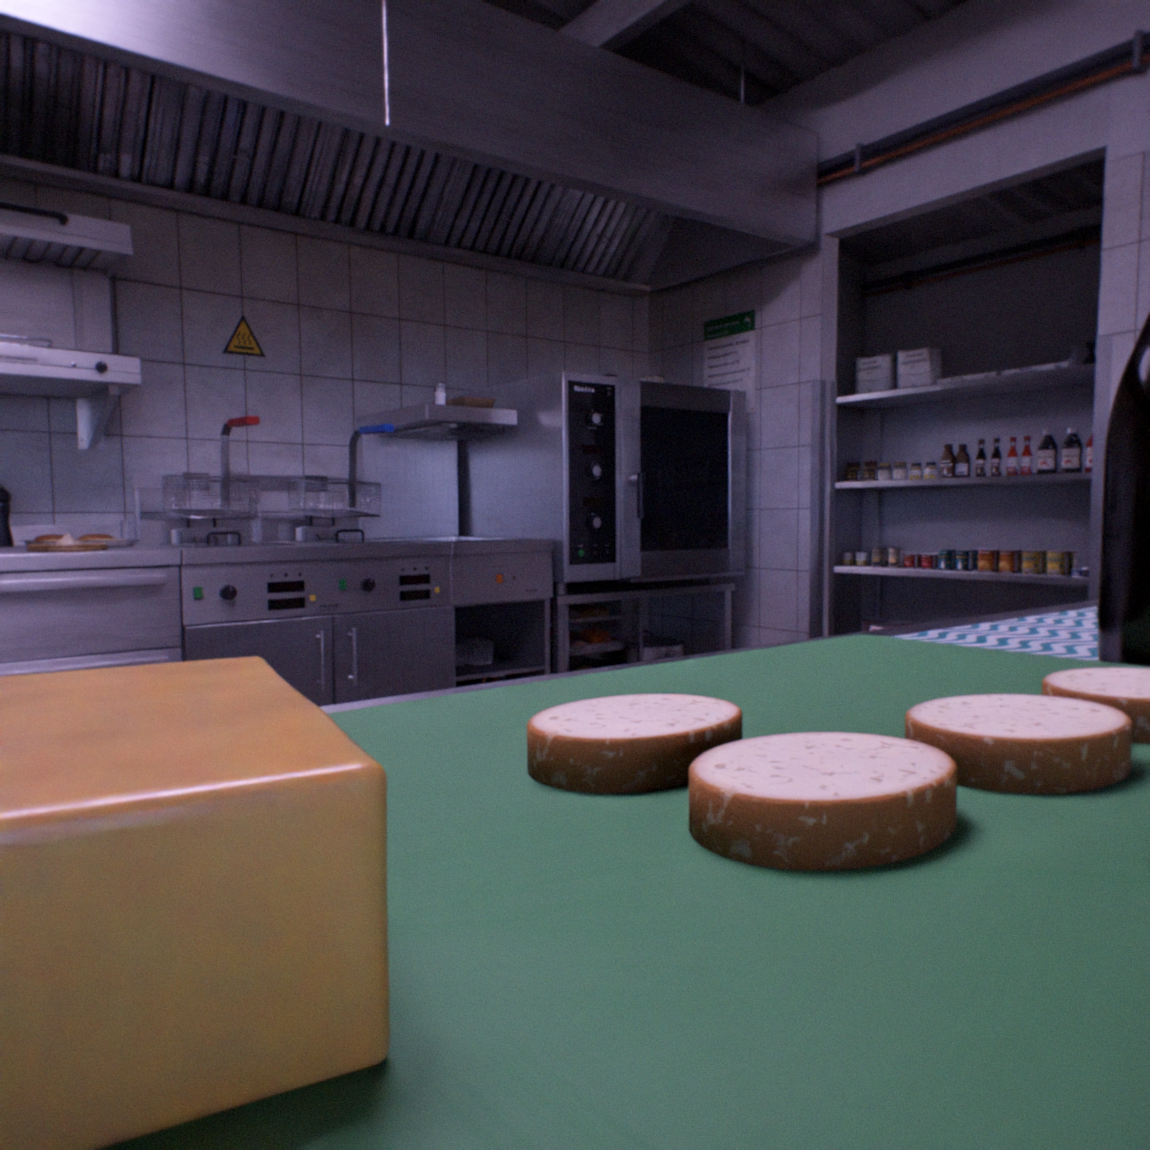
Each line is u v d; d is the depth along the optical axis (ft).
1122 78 8.756
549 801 0.720
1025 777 0.736
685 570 11.268
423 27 7.964
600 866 0.587
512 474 10.924
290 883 0.356
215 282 10.246
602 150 9.200
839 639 1.626
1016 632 2.034
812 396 11.698
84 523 9.568
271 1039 0.355
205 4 6.896
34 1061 0.319
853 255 16.874
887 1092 0.361
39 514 9.324
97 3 6.475
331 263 11.039
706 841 0.615
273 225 10.459
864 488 16.790
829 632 11.948
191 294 10.100
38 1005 0.319
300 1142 0.335
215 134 9.423
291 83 7.299
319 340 10.989
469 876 0.573
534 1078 0.370
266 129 9.530
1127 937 0.491
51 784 0.348
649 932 0.495
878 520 17.284
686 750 0.761
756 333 12.406
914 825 0.602
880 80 10.766
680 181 9.857
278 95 7.268
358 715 1.037
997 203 14.326
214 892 0.343
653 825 0.664
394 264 11.533
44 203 9.244
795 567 12.041
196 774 0.359
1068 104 9.140
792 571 12.084
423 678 9.170
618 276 13.204
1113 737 0.759
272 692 0.525
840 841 0.580
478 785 0.764
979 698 0.894
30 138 8.715
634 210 12.409
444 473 11.650
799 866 0.580
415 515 11.428
